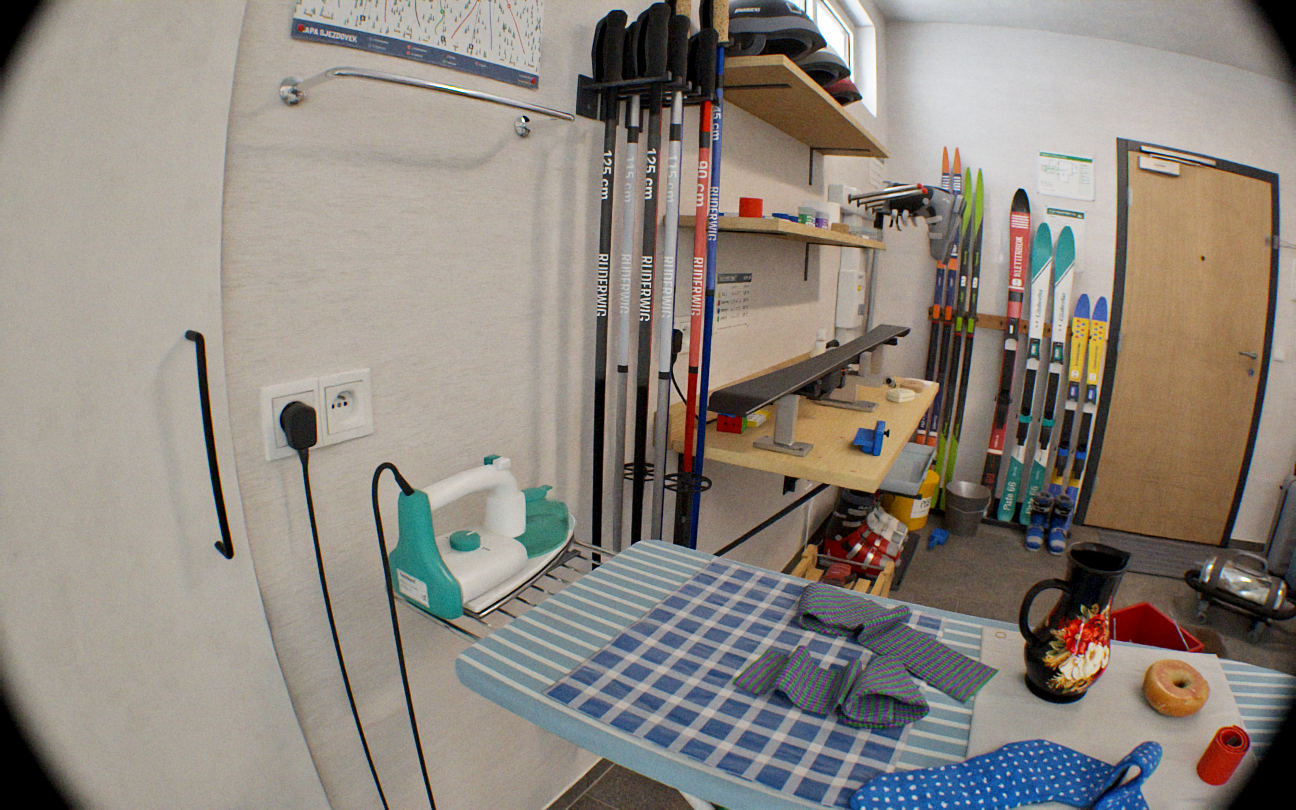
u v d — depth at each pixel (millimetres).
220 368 536
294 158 586
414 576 637
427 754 871
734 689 549
